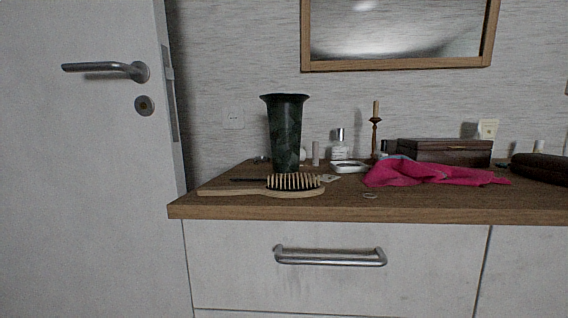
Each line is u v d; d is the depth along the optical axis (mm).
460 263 313
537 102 654
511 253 305
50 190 564
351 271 327
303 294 341
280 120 452
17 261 627
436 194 339
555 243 298
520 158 450
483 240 304
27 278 636
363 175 472
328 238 319
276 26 657
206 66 694
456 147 520
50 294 640
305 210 295
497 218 280
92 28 466
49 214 580
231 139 738
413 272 321
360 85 676
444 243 308
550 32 614
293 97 435
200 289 352
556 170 378
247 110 715
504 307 323
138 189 536
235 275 342
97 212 563
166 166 515
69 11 463
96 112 505
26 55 494
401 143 627
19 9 473
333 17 631
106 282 608
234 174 495
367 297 335
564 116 657
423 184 396
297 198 327
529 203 296
